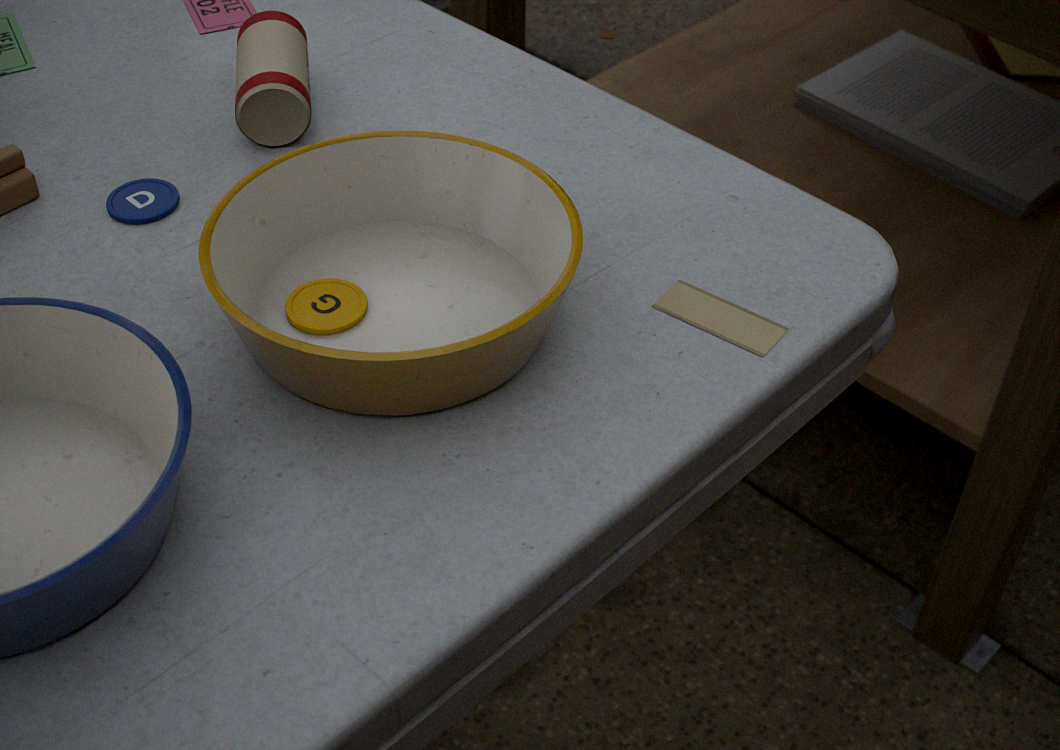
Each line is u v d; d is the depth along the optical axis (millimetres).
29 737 329
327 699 342
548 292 413
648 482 405
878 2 1674
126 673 345
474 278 467
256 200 457
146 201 500
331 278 460
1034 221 1323
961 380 1140
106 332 399
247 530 384
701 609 1281
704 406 430
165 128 543
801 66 1540
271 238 465
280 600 366
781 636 1260
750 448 452
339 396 410
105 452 398
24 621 330
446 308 454
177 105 557
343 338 441
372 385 401
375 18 619
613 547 404
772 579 1311
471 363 402
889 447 1454
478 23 1264
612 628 1261
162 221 495
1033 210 1326
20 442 400
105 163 523
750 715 1192
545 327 427
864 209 1326
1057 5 852
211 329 450
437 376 401
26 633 336
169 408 381
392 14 622
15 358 409
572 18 2173
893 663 1239
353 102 562
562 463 409
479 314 452
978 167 1350
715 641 1253
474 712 1186
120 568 346
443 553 380
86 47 593
